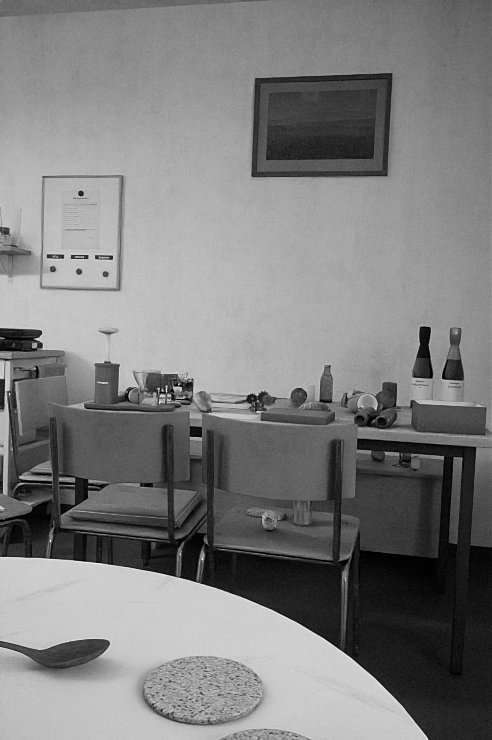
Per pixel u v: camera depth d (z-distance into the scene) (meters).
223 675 0.548
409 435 1.997
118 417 1.823
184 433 1.855
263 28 3.220
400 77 3.100
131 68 3.367
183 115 3.323
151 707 0.504
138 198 3.393
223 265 3.318
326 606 2.530
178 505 2.052
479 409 2.012
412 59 3.085
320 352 3.240
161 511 1.983
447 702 1.898
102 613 0.668
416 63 3.082
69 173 3.464
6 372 3.027
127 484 3.482
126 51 3.368
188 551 3.086
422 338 2.649
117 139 3.401
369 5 3.112
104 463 1.853
